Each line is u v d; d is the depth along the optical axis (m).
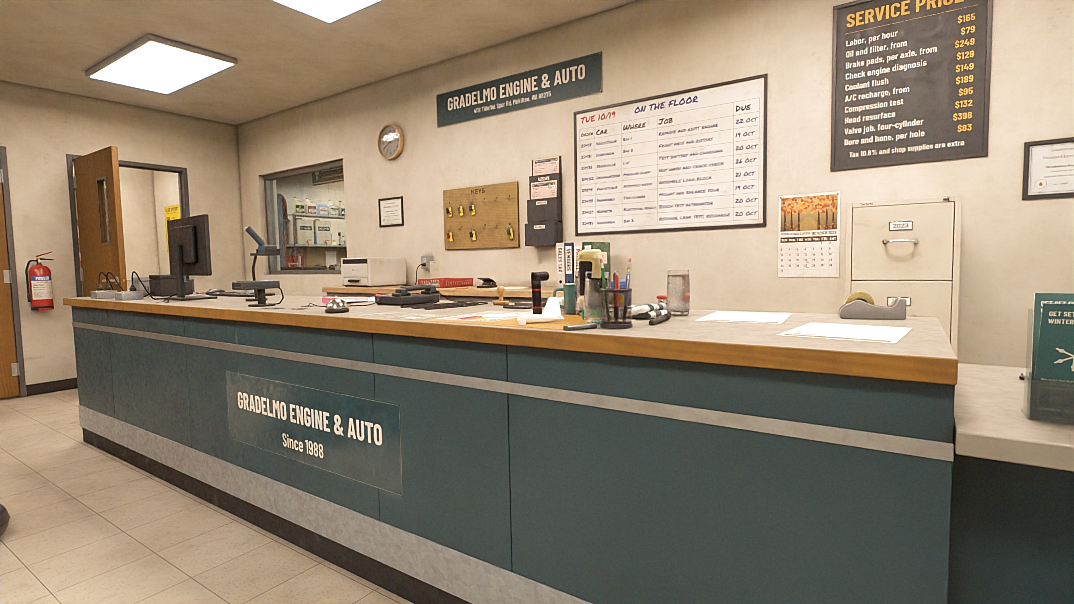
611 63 3.503
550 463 1.389
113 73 4.332
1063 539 1.007
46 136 4.803
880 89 2.693
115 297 3.025
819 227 2.886
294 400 2.040
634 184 3.465
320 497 1.985
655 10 3.316
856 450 0.996
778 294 3.025
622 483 1.275
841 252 2.837
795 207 2.945
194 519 2.353
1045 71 2.354
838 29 2.777
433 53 4.157
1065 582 1.010
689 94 3.230
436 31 3.763
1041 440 0.835
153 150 5.483
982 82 2.472
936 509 0.934
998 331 2.500
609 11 3.487
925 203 2.219
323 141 5.268
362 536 1.851
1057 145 2.346
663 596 1.235
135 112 5.349
